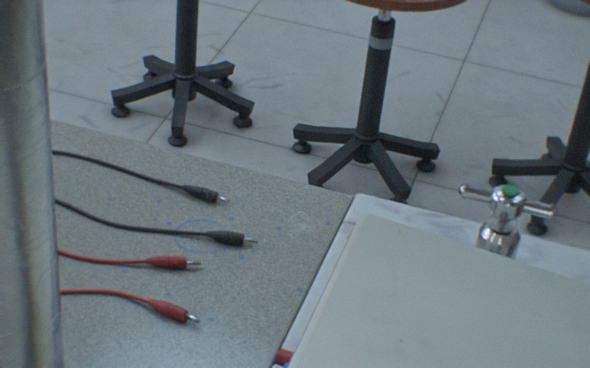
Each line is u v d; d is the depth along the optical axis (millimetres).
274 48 3110
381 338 699
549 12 3428
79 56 2988
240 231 1077
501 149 2808
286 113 2854
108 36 3084
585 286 769
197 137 2735
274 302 1001
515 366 698
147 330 960
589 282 1051
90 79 2902
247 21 3220
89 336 948
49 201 417
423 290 740
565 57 3212
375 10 3341
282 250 1059
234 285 1015
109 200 1097
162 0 3276
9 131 382
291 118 2838
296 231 1084
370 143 2609
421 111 2917
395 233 781
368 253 760
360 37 3202
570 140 2561
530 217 2593
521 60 3176
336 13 3305
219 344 954
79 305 977
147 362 930
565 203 2649
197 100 2866
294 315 991
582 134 2533
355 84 2995
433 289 742
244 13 3256
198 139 2728
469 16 3362
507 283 759
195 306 988
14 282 418
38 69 383
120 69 2953
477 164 2746
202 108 2839
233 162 2665
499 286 755
